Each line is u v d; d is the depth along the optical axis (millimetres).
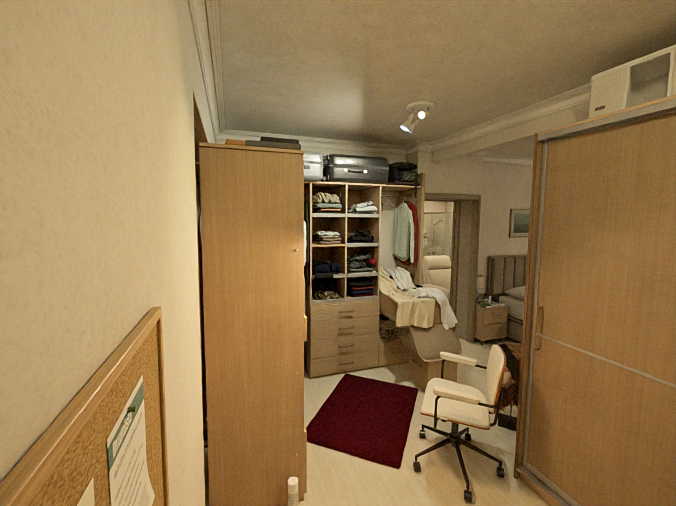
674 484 1431
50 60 274
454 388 2459
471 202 4488
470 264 4528
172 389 787
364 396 3130
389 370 3712
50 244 268
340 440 2509
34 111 250
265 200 1763
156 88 679
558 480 1945
